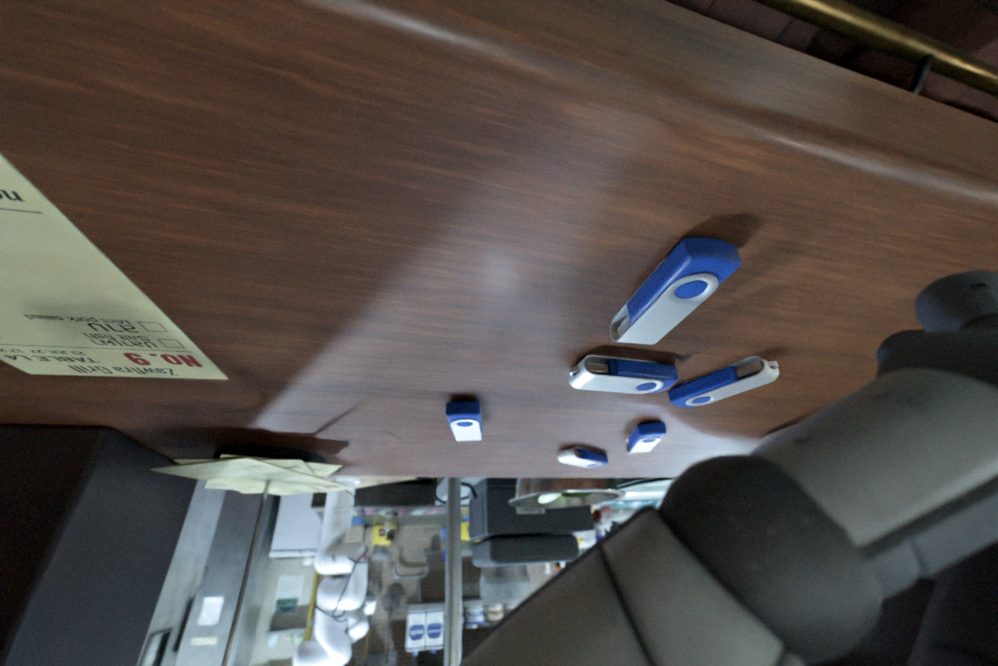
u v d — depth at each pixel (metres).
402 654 2.257
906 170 0.106
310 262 0.122
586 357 0.184
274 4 0.067
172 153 0.089
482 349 0.176
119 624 0.265
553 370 0.199
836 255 0.132
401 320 0.153
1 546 0.199
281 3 0.067
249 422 0.244
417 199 0.104
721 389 0.204
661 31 0.097
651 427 0.277
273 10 0.068
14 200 0.097
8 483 0.211
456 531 0.595
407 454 0.327
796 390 0.243
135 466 0.261
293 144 0.089
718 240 0.118
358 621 1.664
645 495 0.712
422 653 2.285
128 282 0.125
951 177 0.110
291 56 0.074
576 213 0.110
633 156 0.095
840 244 0.127
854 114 0.108
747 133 0.093
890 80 1.033
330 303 0.141
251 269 0.124
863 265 0.137
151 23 0.069
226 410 0.225
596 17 0.089
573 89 0.082
